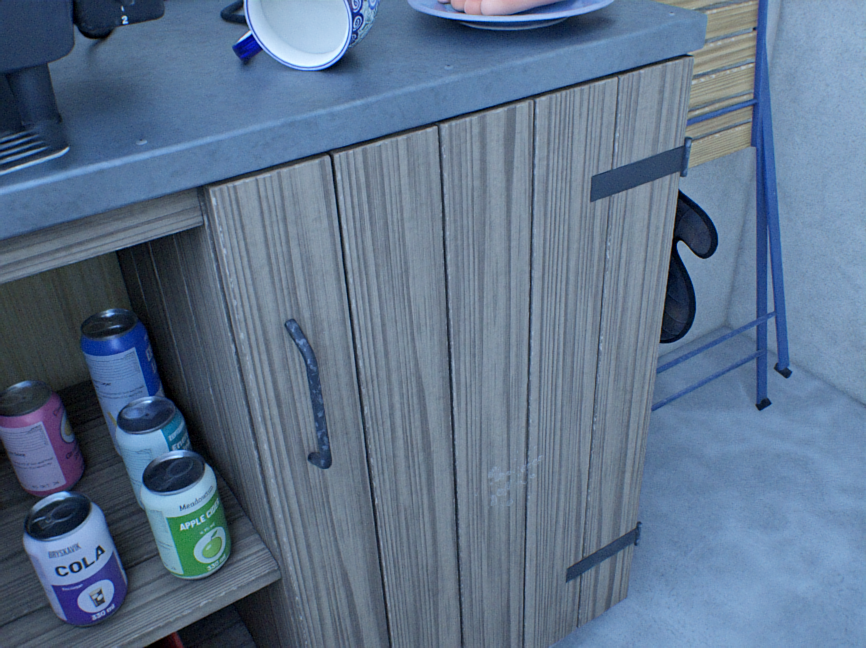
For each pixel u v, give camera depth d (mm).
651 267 884
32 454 853
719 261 1744
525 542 993
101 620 753
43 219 520
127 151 540
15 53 530
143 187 546
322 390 710
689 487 1463
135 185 542
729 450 1535
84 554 709
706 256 900
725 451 1534
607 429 976
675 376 1722
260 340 653
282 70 670
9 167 508
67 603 729
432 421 804
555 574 1059
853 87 1428
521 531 973
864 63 1398
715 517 1404
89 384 1058
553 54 683
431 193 680
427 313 737
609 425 974
